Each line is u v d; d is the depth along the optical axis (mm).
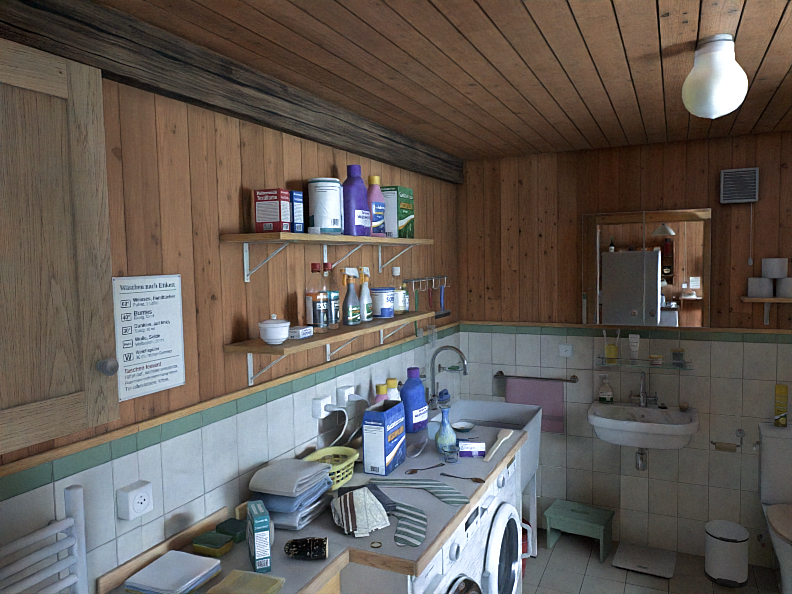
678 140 3204
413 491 2026
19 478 1258
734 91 1622
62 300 1038
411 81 2027
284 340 1838
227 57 1756
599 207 3411
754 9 1480
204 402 1743
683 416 3162
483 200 3698
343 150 2500
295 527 1736
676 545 3358
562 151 3475
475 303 3767
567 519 3332
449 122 2662
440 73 1946
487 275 3721
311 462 1914
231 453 1860
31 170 985
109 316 1115
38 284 998
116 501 1478
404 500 1952
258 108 1914
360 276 2412
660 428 2960
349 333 2081
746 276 3125
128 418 1517
